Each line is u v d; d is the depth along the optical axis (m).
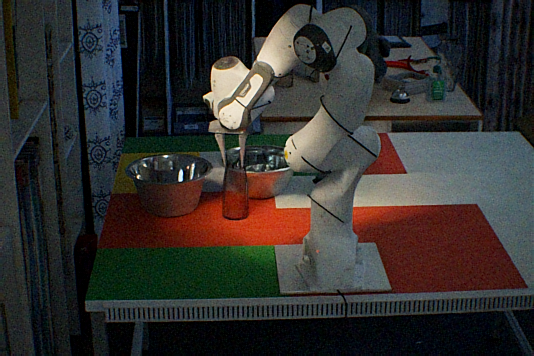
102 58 4.161
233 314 2.516
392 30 6.533
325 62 2.306
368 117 4.016
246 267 2.695
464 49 6.583
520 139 3.698
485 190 3.212
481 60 6.585
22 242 3.183
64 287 4.072
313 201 2.587
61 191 3.888
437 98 4.192
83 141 4.555
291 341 4.120
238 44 6.656
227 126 2.631
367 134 2.541
